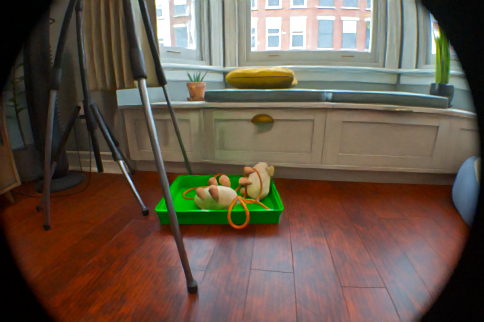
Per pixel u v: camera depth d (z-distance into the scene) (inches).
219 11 52.62
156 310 16.06
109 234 25.50
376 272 19.14
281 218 28.96
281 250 22.99
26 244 22.12
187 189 37.85
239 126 39.97
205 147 42.18
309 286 18.28
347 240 24.09
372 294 16.81
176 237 17.45
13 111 41.89
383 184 38.65
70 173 41.80
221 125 40.50
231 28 54.96
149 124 16.73
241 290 18.14
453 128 32.87
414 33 44.79
